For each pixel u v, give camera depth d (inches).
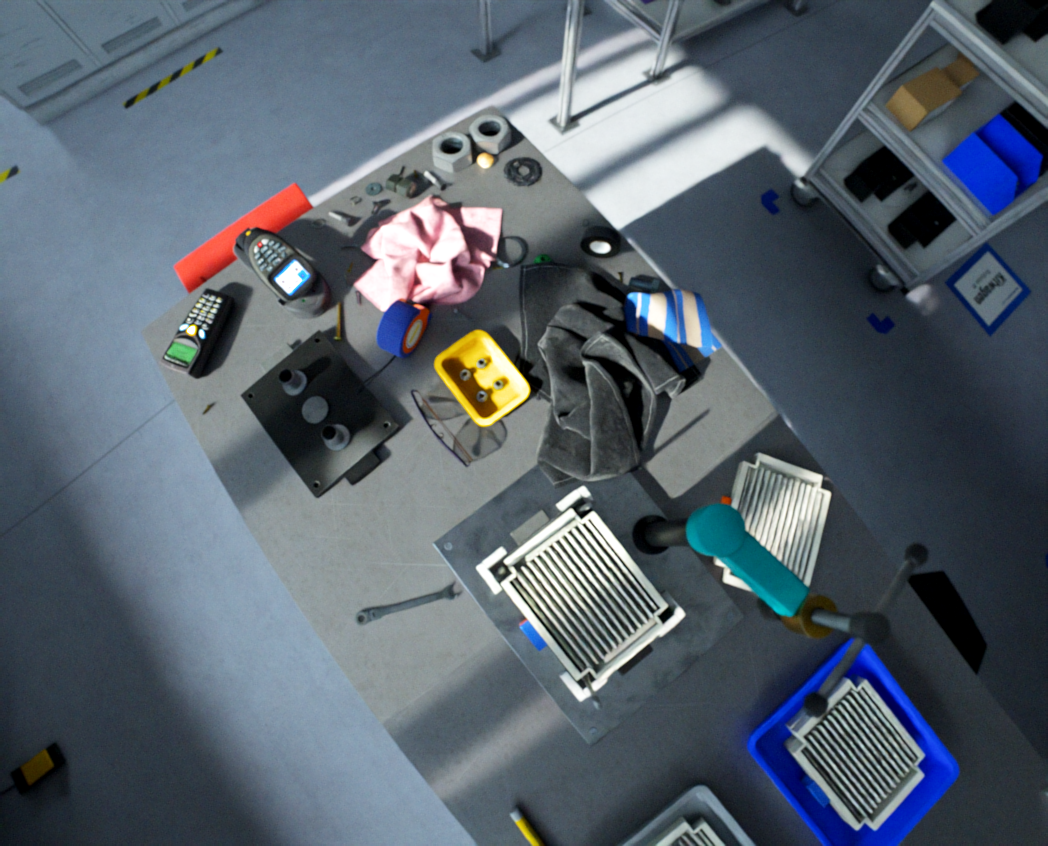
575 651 27.04
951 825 27.36
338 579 29.69
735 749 28.24
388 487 30.97
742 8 77.83
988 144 52.98
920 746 28.23
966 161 51.99
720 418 32.59
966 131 55.75
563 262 34.56
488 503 30.20
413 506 30.78
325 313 33.24
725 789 27.70
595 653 27.17
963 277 76.54
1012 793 27.85
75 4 67.88
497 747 27.95
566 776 27.70
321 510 30.52
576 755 27.98
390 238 33.02
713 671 29.24
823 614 17.89
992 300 75.87
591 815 27.22
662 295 32.88
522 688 28.75
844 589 30.48
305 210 48.39
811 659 29.49
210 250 47.21
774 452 32.23
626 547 29.91
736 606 29.38
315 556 29.92
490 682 28.76
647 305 32.76
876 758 27.19
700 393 32.90
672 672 28.44
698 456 32.01
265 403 31.17
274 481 30.78
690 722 28.55
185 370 30.57
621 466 30.26
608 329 31.21
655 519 29.84
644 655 28.10
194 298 33.24
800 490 31.38
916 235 65.95
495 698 28.57
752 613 30.04
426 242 33.48
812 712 14.53
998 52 41.64
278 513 30.38
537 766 27.78
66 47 70.94
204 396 31.77
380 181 35.60
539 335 32.85
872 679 29.02
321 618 29.16
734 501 30.77
